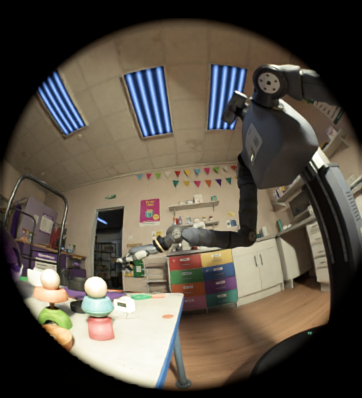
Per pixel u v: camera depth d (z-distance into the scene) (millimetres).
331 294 173
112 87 1239
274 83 188
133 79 1176
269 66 160
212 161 3064
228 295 1371
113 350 97
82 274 1909
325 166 234
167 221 2485
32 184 2414
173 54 963
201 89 1495
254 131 355
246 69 1079
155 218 2520
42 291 107
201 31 643
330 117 686
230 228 2352
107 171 2889
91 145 2097
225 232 490
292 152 254
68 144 1873
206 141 2491
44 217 2192
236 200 2598
